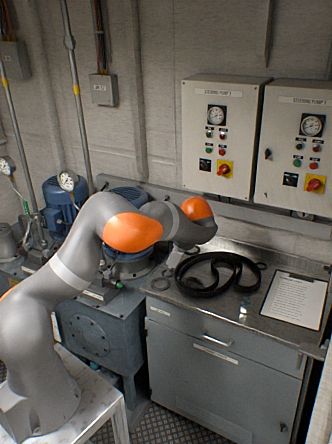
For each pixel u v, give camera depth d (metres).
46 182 1.942
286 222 1.622
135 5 1.547
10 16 1.892
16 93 2.128
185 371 1.783
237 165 1.488
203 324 1.574
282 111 1.313
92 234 1.119
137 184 1.934
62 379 1.256
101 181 2.050
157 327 1.736
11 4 1.857
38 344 1.079
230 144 1.463
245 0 1.361
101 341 1.851
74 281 1.087
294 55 1.363
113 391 1.365
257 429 1.715
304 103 1.266
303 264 1.713
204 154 1.538
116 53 1.707
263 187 1.477
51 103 1.997
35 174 2.371
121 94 1.793
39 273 1.115
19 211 2.596
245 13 1.379
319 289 1.607
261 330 1.426
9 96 1.571
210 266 1.771
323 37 1.297
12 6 1.859
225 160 1.502
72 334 1.956
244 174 1.491
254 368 1.544
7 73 1.987
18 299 1.123
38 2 1.788
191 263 1.766
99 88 1.763
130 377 1.898
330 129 1.265
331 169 1.322
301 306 1.523
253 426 1.720
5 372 2.340
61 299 1.141
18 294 1.130
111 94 1.748
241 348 1.528
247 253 1.836
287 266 1.755
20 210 2.601
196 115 1.477
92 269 1.106
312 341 1.375
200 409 1.856
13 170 1.763
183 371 1.791
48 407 1.223
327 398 1.046
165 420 2.043
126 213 1.073
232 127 1.427
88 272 1.098
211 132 1.472
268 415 1.634
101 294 1.720
